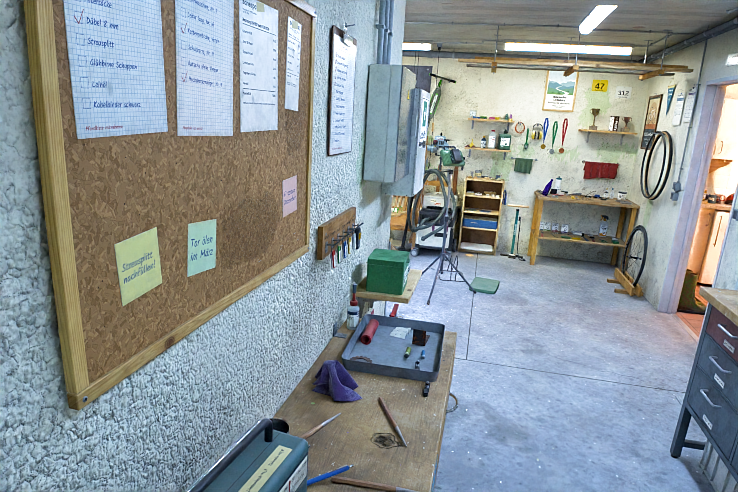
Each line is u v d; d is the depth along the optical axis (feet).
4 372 1.472
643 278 16.620
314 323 4.479
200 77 2.215
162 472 2.364
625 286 16.588
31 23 1.375
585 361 11.451
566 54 18.720
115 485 2.032
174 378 2.386
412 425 3.693
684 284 14.892
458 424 8.784
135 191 1.891
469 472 7.568
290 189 3.421
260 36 2.724
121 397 2.020
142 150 1.902
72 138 1.566
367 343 4.941
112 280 1.824
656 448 8.351
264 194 3.029
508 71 19.365
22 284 1.504
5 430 1.494
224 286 2.671
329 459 3.270
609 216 19.786
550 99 19.218
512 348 11.934
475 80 19.735
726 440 6.497
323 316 4.734
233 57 2.478
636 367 11.276
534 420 9.019
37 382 1.598
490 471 7.613
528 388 10.129
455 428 8.662
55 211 1.520
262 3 2.696
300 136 3.495
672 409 9.587
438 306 14.406
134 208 1.897
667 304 14.818
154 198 2.008
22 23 1.394
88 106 1.610
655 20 12.348
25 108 1.441
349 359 4.640
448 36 16.877
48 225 1.535
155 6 1.863
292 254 3.578
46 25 1.401
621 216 19.436
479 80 19.709
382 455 3.340
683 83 14.892
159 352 2.134
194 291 2.384
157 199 2.028
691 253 17.645
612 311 14.771
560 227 20.352
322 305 4.663
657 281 15.324
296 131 3.411
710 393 7.101
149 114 1.911
